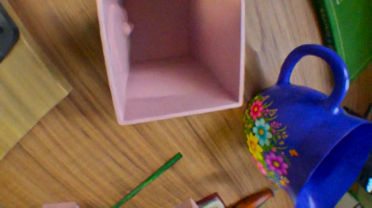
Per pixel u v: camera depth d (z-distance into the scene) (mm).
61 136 185
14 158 180
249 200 276
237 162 252
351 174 139
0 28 112
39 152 185
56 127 180
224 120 220
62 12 143
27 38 133
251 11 179
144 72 130
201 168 242
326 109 126
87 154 199
